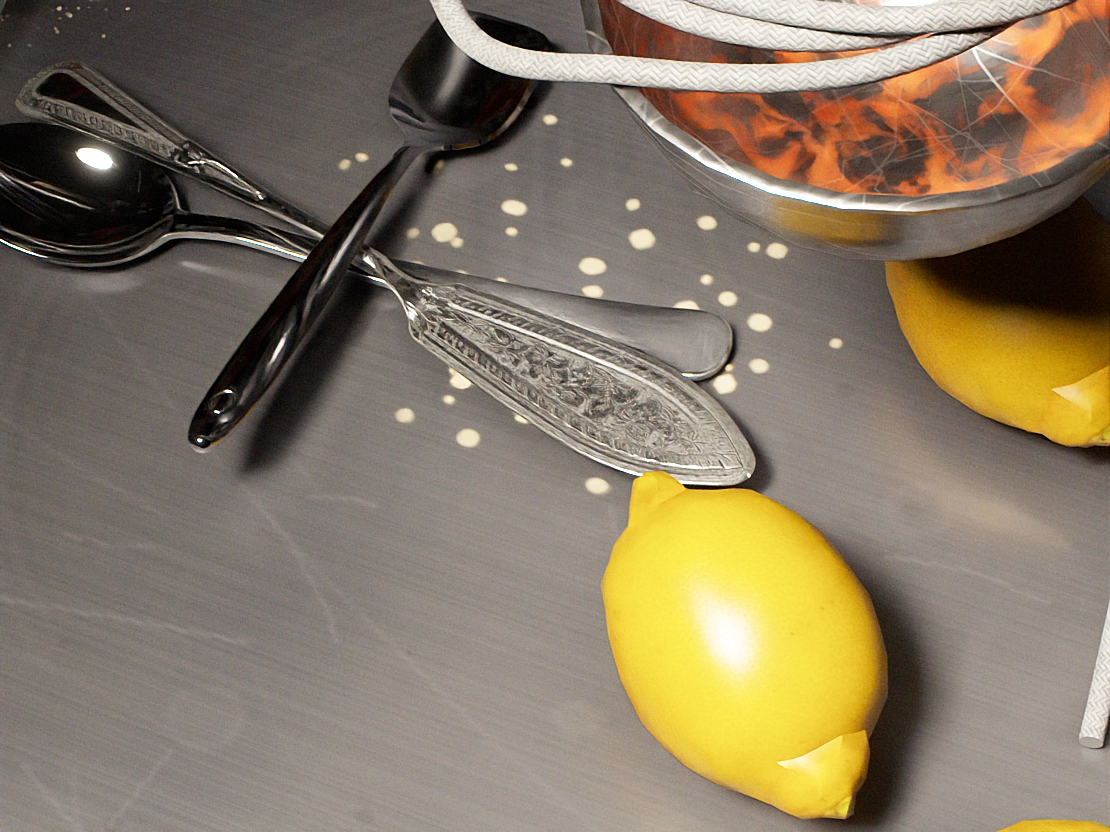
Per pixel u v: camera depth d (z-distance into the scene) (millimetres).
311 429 542
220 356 553
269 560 527
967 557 519
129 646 519
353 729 507
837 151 450
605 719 505
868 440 534
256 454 540
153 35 600
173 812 500
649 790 497
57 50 600
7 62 599
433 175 574
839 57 459
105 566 528
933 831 490
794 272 556
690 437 525
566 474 533
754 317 550
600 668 511
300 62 593
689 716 467
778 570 465
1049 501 524
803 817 473
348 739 506
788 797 469
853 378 541
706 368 540
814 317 550
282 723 508
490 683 510
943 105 453
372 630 518
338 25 599
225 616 521
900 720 502
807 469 531
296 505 533
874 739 500
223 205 573
